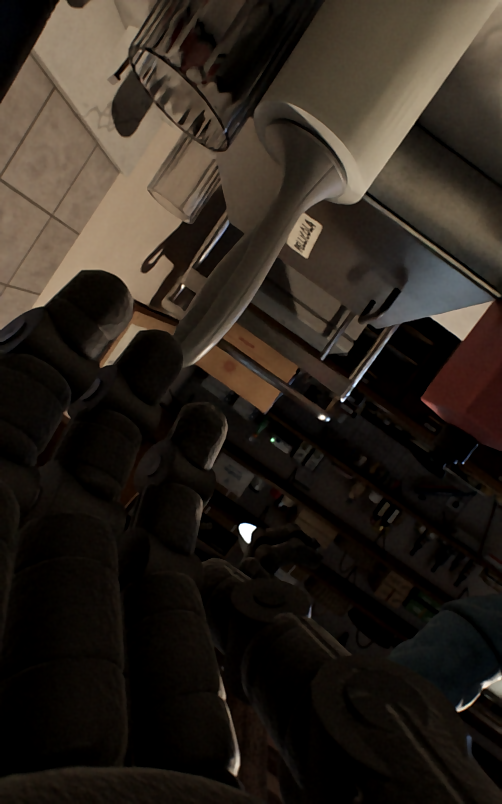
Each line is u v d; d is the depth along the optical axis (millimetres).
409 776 52
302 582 3182
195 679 71
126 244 756
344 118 163
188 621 80
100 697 55
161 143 644
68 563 68
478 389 359
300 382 3039
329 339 1692
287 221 182
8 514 59
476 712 3290
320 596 2908
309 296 1677
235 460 2802
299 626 83
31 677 54
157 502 99
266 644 81
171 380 107
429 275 318
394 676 68
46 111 407
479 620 427
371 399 2411
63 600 63
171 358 105
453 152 278
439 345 2515
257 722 2386
